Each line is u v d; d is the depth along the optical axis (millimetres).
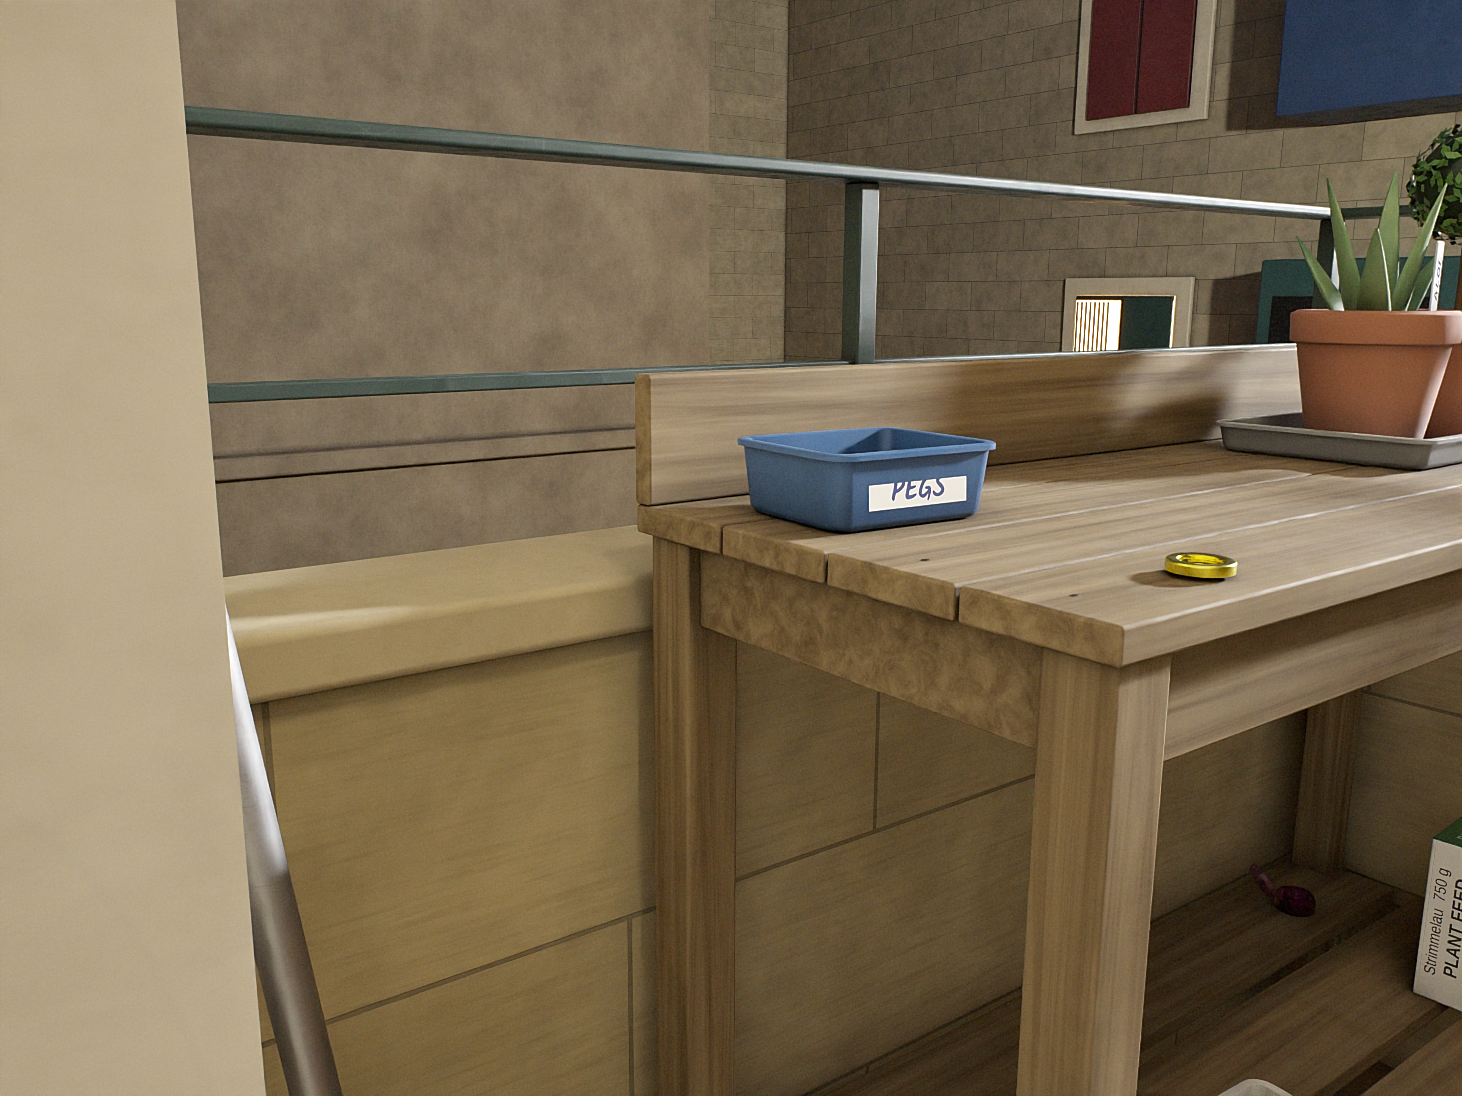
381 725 795
